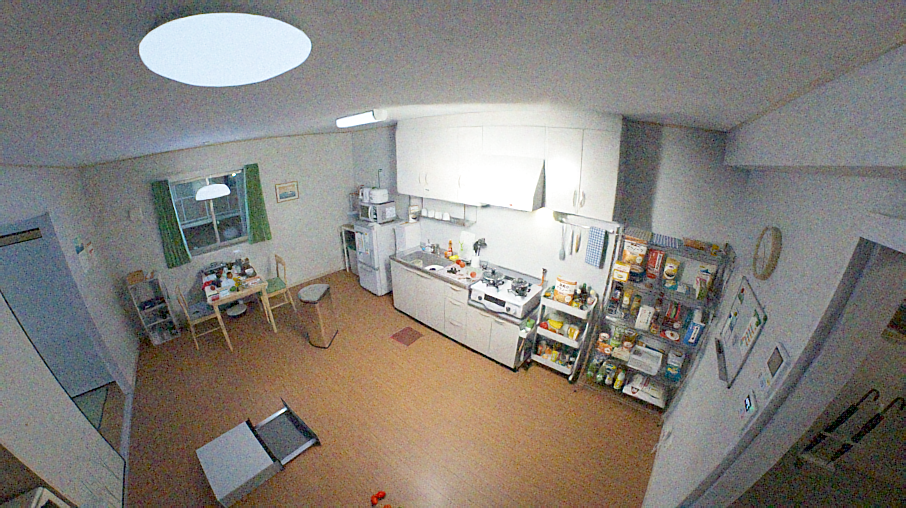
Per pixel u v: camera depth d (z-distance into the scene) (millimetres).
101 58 350
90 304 1687
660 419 1856
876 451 856
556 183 2124
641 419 1981
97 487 926
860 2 156
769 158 686
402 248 3869
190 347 2800
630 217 2095
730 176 1454
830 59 289
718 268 1655
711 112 1010
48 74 319
